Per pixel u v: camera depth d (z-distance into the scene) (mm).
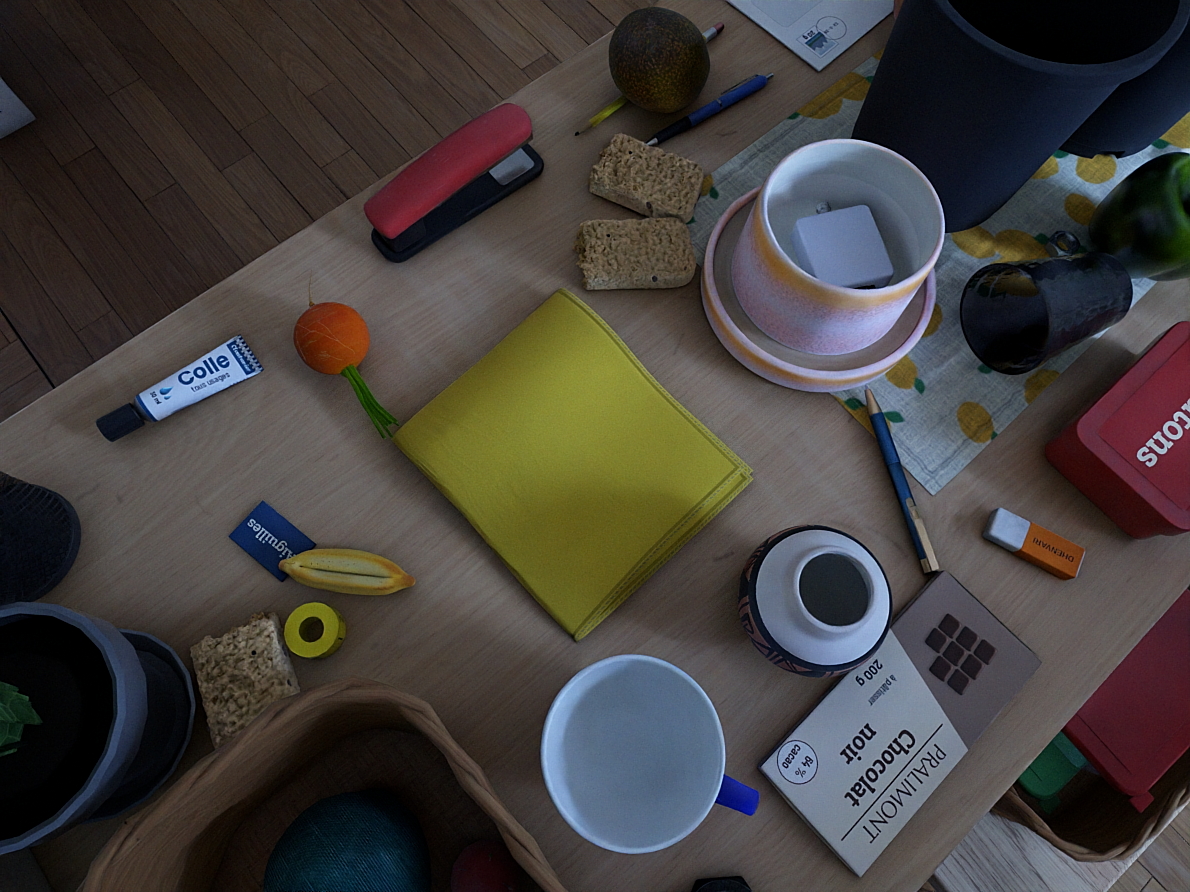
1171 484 500
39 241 1442
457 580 517
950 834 473
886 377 574
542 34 1639
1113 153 646
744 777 481
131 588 510
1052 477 552
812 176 555
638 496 528
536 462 527
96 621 408
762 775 482
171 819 384
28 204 1469
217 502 531
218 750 382
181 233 1456
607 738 480
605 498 527
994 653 500
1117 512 527
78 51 1594
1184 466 505
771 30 681
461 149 564
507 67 1607
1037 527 527
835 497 543
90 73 1576
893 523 538
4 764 385
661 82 586
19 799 388
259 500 532
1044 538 524
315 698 389
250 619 501
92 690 405
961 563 529
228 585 513
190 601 509
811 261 544
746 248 531
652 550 516
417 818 449
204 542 522
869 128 581
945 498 545
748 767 483
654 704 474
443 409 538
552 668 500
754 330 558
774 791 479
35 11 1627
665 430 544
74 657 411
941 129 518
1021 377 576
